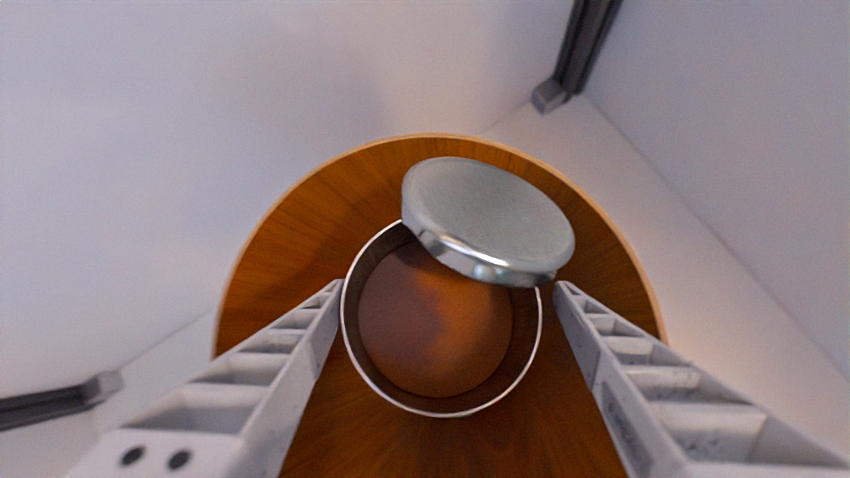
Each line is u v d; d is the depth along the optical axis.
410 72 0.392
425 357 0.158
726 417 0.077
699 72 0.387
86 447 0.614
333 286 0.144
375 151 0.228
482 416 0.381
